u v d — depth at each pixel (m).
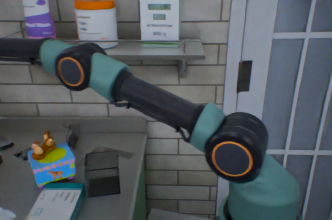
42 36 0.859
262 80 1.014
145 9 0.826
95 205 0.760
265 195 0.417
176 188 1.190
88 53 0.476
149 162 1.149
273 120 1.080
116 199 0.778
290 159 1.138
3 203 0.775
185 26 0.948
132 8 0.934
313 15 0.940
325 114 1.053
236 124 0.425
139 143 1.017
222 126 0.432
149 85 0.465
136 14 0.940
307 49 0.980
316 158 1.121
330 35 0.952
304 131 1.091
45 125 1.087
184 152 1.125
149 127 1.091
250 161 0.408
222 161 0.421
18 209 0.755
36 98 1.065
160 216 0.747
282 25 0.954
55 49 0.490
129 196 0.787
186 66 0.994
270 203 0.414
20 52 0.523
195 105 0.450
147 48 0.850
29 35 0.863
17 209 0.755
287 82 1.024
